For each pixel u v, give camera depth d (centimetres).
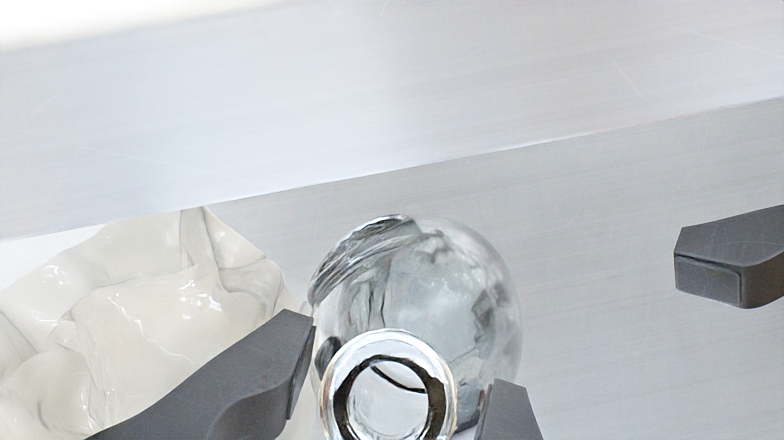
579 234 80.5
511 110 24.5
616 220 80.9
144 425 35.5
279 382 37.1
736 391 77.1
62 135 22.3
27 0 20.1
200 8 20.4
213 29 20.8
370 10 21.2
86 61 20.8
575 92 24.4
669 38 23.6
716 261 42.1
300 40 21.5
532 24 22.4
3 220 24.0
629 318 78.6
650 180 82.0
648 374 77.3
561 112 24.9
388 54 22.3
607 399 76.7
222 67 21.6
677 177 82.1
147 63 21.2
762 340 78.3
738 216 42.8
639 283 79.4
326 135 23.9
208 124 22.9
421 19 21.7
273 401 37.4
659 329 78.4
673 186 81.9
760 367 77.6
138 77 21.4
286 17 20.9
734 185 82.0
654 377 77.3
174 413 35.9
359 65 22.4
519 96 24.1
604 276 79.6
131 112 22.1
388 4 21.2
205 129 23.0
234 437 37.5
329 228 80.3
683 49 24.0
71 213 24.3
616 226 80.8
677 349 77.9
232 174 24.3
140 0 20.2
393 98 23.4
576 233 80.6
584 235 80.5
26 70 20.7
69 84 21.2
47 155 22.7
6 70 20.6
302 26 21.2
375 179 81.6
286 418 38.6
